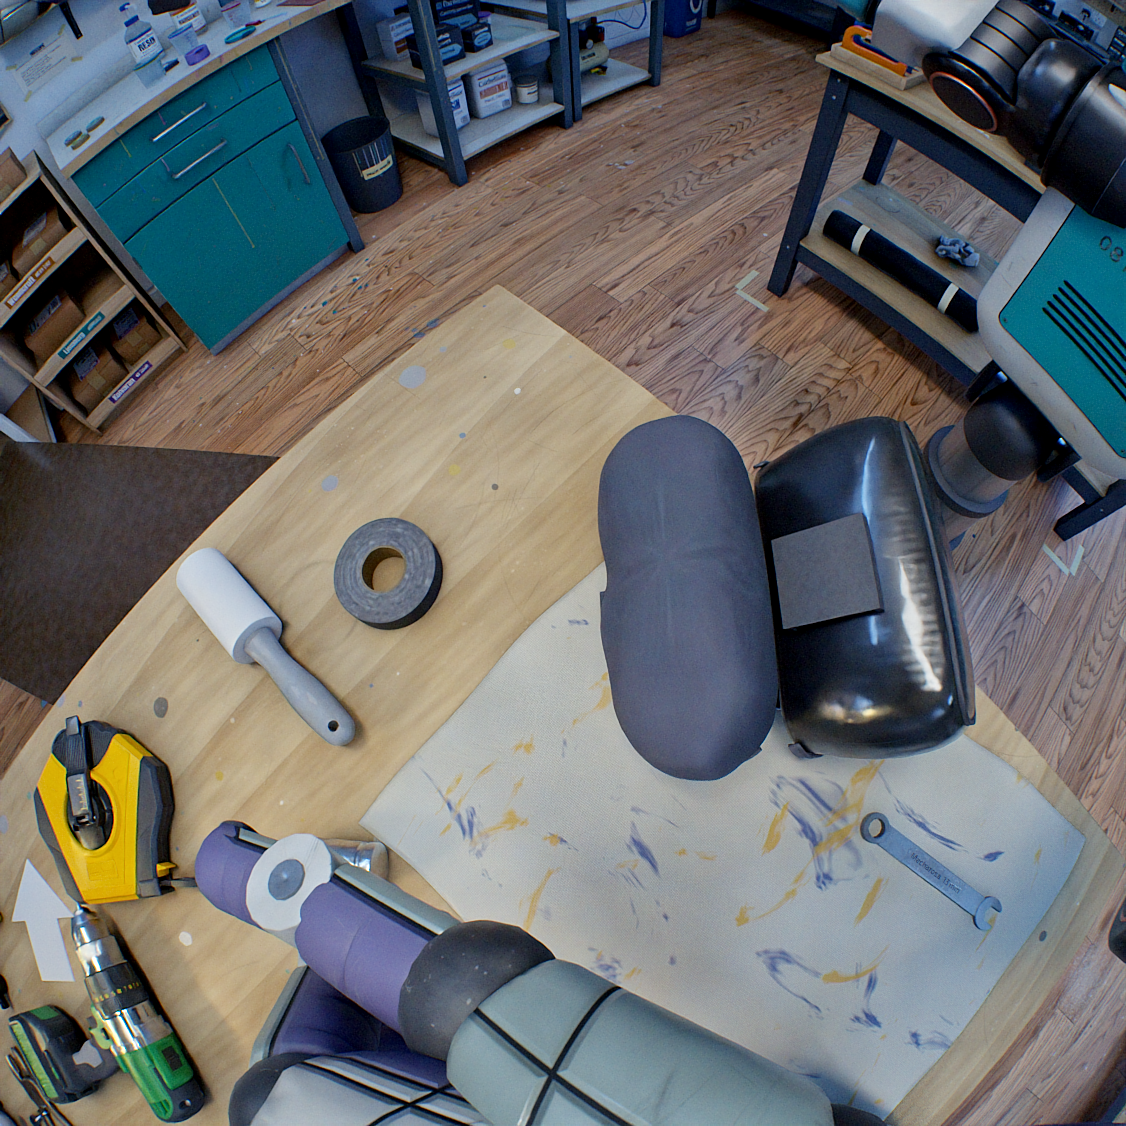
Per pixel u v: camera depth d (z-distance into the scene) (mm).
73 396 1533
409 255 1750
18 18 107
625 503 322
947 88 257
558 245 1720
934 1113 296
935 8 205
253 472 996
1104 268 252
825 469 348
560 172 1861
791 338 1559
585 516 474
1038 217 280
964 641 296
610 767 412
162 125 941
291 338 1667
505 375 524
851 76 854
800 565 339
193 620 465
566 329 1599
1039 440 440
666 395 1510
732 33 2338
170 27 978
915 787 391
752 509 330
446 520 480
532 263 1698
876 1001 340
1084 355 314
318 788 416
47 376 1294
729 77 2119
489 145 1791
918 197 1795
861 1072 320
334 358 1622
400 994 56
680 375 1529
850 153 1890
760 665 287
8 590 961
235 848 80
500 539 472
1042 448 443
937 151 880
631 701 293
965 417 521
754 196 1781
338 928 64
